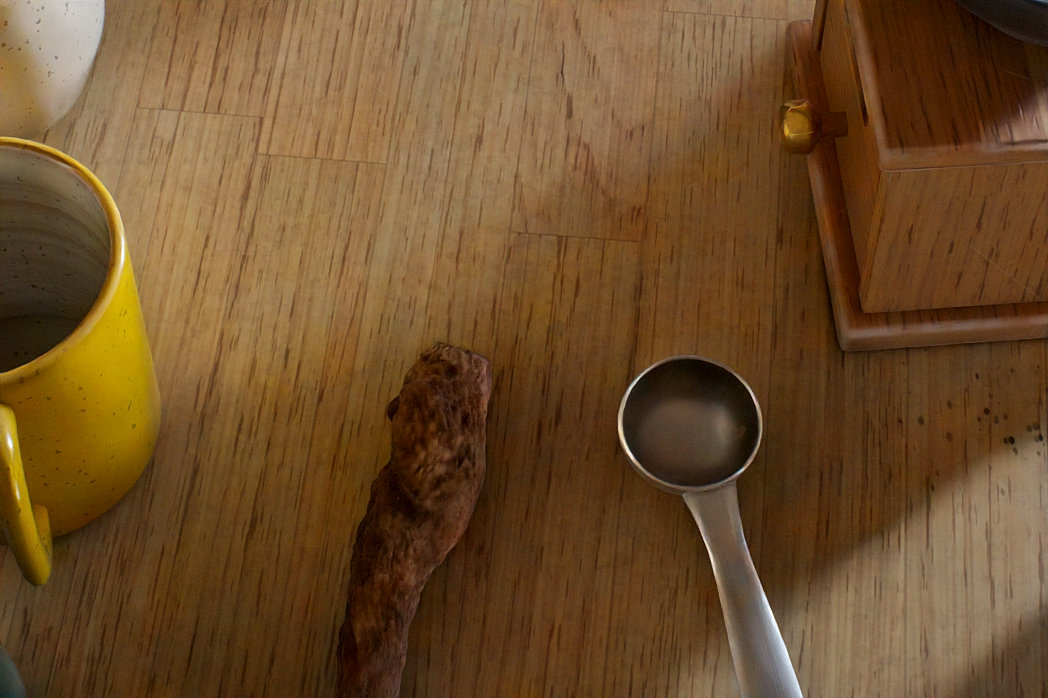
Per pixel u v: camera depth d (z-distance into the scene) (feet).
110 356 2.238
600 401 2.502
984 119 2.299
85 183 2.269
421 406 2.383
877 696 2.321
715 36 2.785
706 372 2.462
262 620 2.352
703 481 2.437
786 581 2.389
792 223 2.636
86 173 2.272
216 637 2.340
